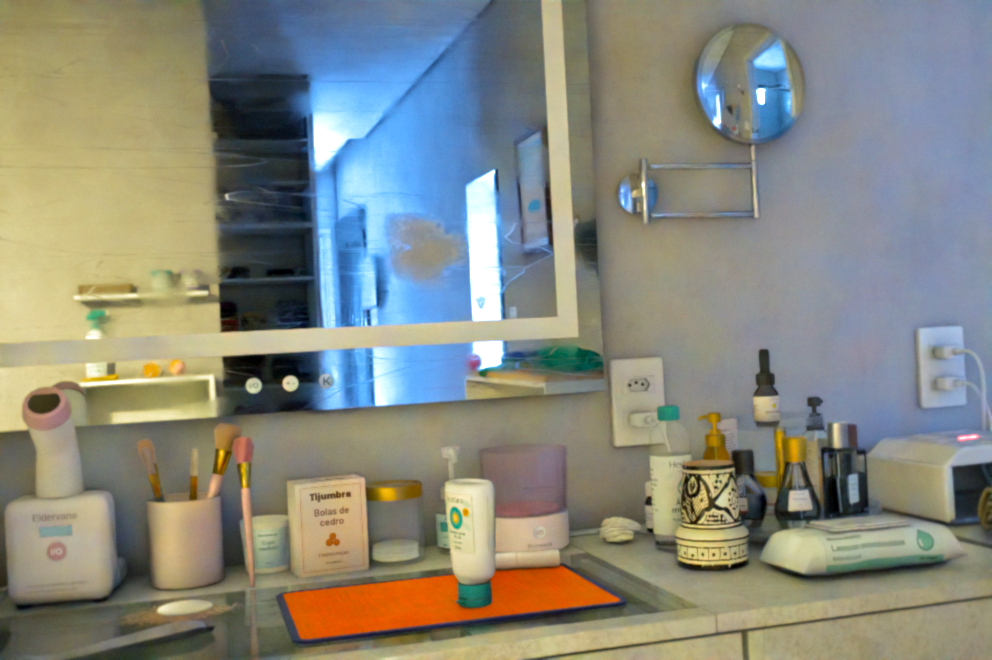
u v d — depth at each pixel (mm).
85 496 1247
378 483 1413
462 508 1115
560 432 1545
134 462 1389
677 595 1149
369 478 1470
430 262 1460
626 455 1571
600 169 1568
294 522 1332
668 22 1601
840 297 1671
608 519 1457
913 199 1710
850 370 1674
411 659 983
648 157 1589
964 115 1738
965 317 1732
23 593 1225
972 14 1746
